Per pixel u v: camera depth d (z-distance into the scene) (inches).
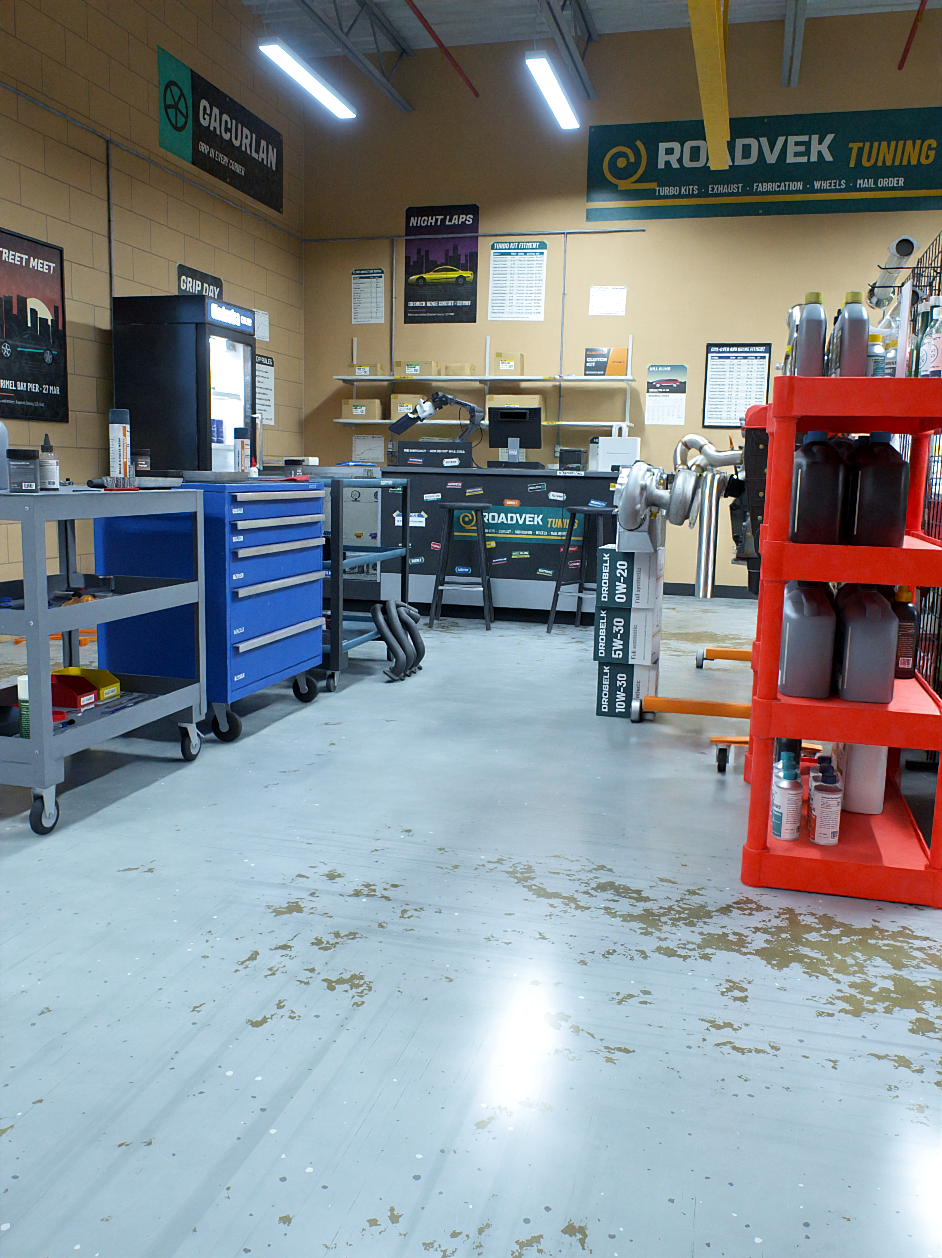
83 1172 54.48
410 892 92.00
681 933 84.99
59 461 226.55
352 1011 71.56
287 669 154.07
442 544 243.82
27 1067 63.85
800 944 83.42
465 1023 70.36
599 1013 72.06
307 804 115.31
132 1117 59.24
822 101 293.37
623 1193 53.94
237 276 297.98
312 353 343.35
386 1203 52.80
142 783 121.37
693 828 110.41
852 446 126.96
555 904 90.16
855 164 293.09
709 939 83.99
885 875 91.68
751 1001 74.15
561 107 267.01
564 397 324.12
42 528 98.22
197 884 92.58
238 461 171.25
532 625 253.52
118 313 227.79
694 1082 64.05
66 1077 62.93
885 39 287.00
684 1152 57.35
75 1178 54.00
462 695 172.99
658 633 161.08
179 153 264.24
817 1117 60.74
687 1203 53.29
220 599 134.84
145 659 139.02
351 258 335.33
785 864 93.83
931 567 87.09
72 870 94.99
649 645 155.62
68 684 128.33
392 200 329.19
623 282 314.59
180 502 121.99
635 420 319.54
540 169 316.10
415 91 322.42
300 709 160.29
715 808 117.22
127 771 125.93
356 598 267.45
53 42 215.38
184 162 267.02
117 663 140.23
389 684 180.40
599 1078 64.27
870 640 94.25
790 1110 61.37
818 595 100.48
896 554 87.66
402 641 185.04
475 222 323.43
